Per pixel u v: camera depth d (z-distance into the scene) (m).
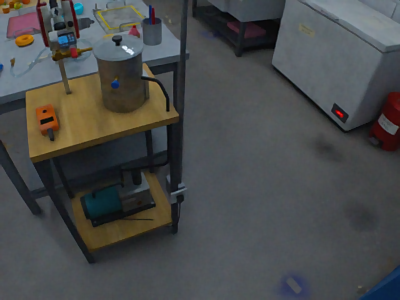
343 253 1.679
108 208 1.515
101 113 1.080
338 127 2.487
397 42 1.869
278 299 1.484
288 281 1.556
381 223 1.832
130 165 1.841
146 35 1.417
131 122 1.055
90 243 1.499
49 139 0.974
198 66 3.011
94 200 1.492
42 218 1.727
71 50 1.002
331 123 2.521
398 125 2.134
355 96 2.187
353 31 2.009
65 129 1.012
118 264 1.575
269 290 1.518
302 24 2.469
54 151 0.944
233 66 3.053
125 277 1.527
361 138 2.412
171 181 1.377
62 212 1.168
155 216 1.644
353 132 2.459
